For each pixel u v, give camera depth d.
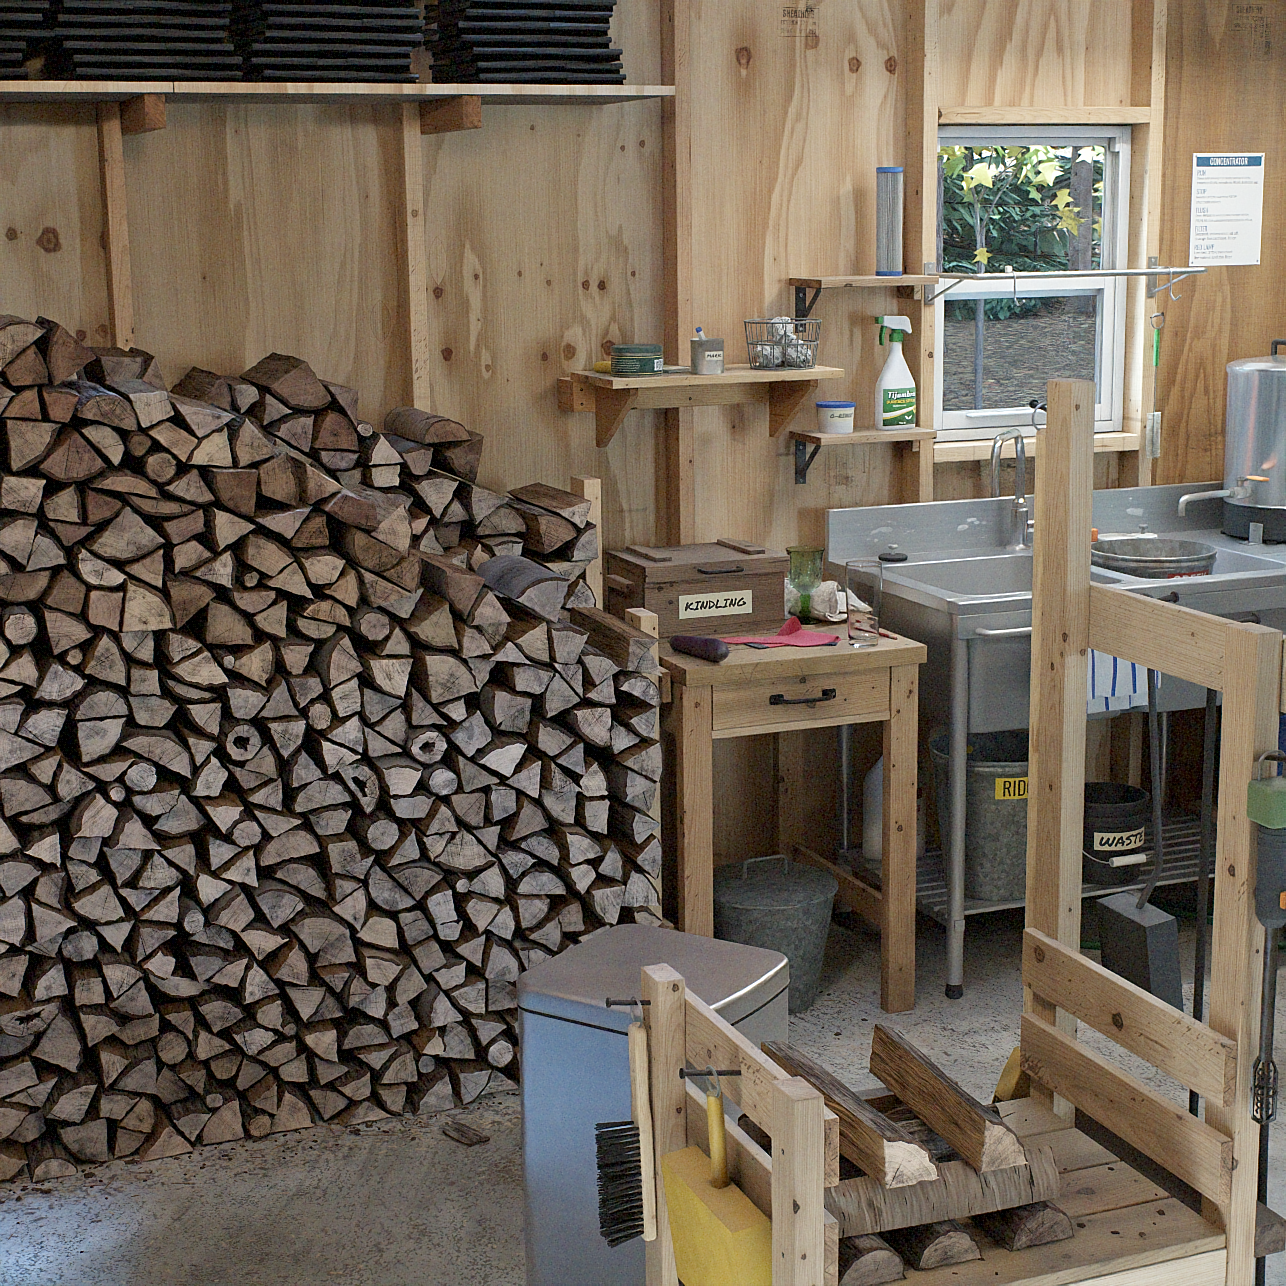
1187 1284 2.700
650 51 4.783
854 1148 2.651
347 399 4.218
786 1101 2.449
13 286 4.373
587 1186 3.147
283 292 4.579
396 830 4.046
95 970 3.936
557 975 3.177
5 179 4.329
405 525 3.941
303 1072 4.107
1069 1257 2.657
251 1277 3.534
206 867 4.001
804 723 4.431
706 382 4.593
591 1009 3.080
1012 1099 3.155
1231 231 5.438
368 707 4.012
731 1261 2.600
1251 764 2.581
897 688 4.494
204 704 3.884
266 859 3.978
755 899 4.549
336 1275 3.537
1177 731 5.669
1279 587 4.802
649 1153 2.862
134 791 3.867
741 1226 2.587
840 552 5.068
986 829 4.724
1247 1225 2.714
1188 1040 2.720
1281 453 5.148
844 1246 2.604
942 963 4.943
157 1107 4.060
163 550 3.779
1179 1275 2.693
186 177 4.460
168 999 4.024
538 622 4.105
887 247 4.974
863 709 4.475
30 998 3.882
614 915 4.231
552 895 4.310
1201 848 2.844
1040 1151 2.710
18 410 3.646
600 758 4.332
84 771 3.850
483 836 4.133
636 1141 2.856
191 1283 3.517
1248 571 5.059
